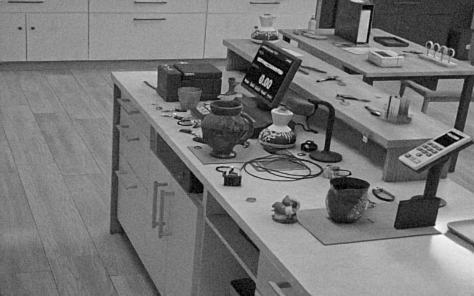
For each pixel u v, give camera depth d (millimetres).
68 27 6558
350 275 1863
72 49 6646
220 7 6835
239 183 2336
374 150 2707
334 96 2777
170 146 2722
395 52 4914
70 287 3349
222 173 2434
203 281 2731
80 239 3773
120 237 3815
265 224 2104
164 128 2814
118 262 3578
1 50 6492
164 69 3121
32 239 3748
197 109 2957
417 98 6451
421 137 2394
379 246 2015
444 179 2482
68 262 3554
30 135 5127
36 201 4160
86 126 5357
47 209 4073
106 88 6263
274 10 6979
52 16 6485
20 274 3432
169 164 2894
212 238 2665
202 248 2673
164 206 3003
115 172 3535
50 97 5951
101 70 6782
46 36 6541
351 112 2604
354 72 4704
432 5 7431
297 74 3046
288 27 7084
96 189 4351
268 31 3508
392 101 2507
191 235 2709
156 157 3059
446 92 5080
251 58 3293
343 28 5217
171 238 2945
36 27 6488
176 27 6806
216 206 2616
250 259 2344
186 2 6735
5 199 4164
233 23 6929
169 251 2983
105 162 4742
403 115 2529
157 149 3033
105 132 5260
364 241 2037
